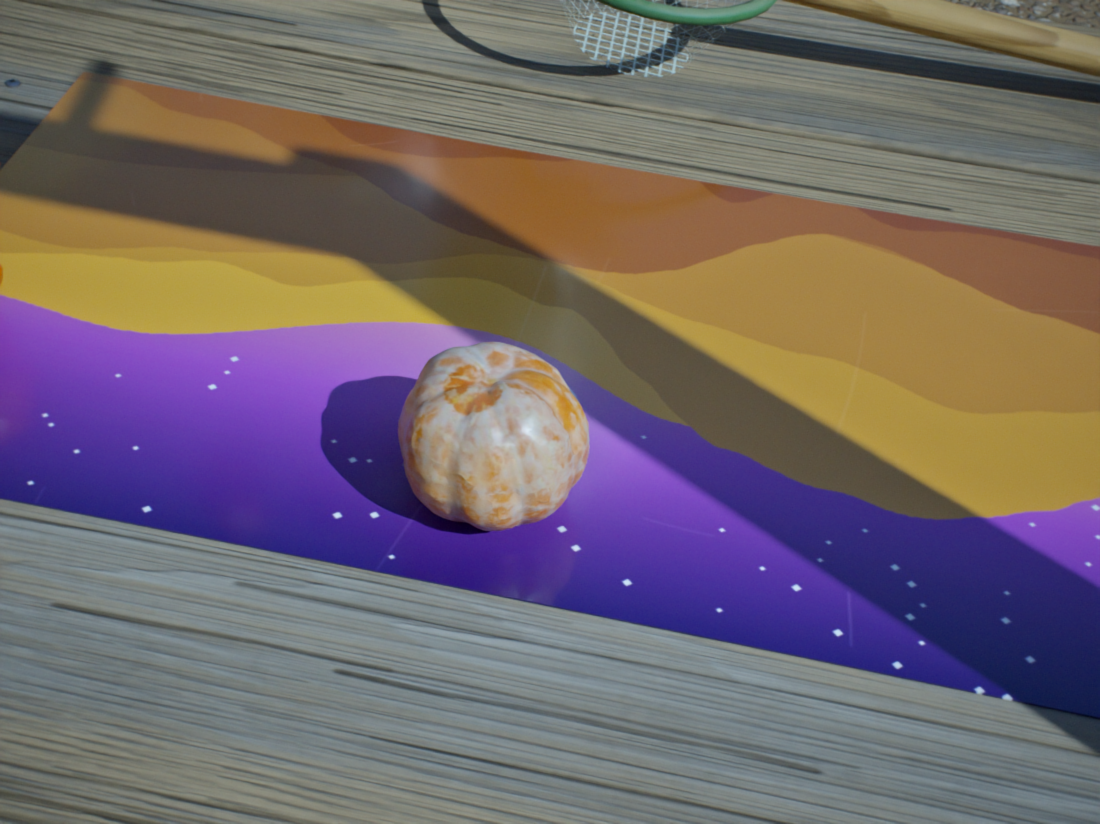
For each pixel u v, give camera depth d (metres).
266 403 0.612
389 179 0.729
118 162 0.723
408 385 0.626
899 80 0.829
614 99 0.798
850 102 0.810
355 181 0.726
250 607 0.538
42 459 0.582
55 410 0.601
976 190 0.758
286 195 0.714
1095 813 0.502
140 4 0.830
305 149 0.742
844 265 0.705
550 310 0.667
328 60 0.804
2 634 0.523
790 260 0.705
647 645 0.538
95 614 0.532
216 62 0.794
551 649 0.534
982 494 0.603
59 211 0.693
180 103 0.763
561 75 0.810
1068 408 0.644
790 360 0.654
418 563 0.557
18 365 0.618
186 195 0.708
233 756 0.494
